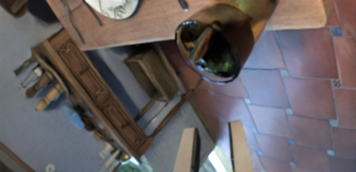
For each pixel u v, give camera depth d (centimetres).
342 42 110.2
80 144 178.0
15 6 96.2
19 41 147.9
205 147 260.1
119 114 154.8
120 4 58.6
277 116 179.1
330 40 114.5
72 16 86.6
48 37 152.3
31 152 155.7
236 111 207.5
